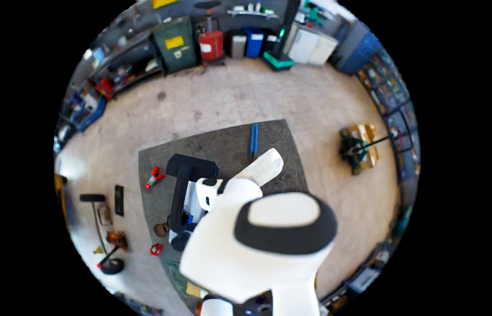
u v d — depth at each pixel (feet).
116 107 4.834
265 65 5.897
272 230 0.272
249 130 1.747
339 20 2.550
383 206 4.187
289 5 1.974
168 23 2.634
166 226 1.361
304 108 5.256
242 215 0.370
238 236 0.309
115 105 4.872
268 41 4.817
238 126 1.753
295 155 1.699
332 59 6.671
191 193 1.106
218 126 4.734
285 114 5.065
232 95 5.144
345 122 5.363
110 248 2.898
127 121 4.627
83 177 3.593
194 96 5.053
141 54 4.221
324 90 5.837
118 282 2.160
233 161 1.629
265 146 1.703
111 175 3.926
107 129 4.465
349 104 5.872
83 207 3.107
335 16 2.376
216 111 4.896
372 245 3.447
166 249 1.267
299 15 3.007
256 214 0.349
